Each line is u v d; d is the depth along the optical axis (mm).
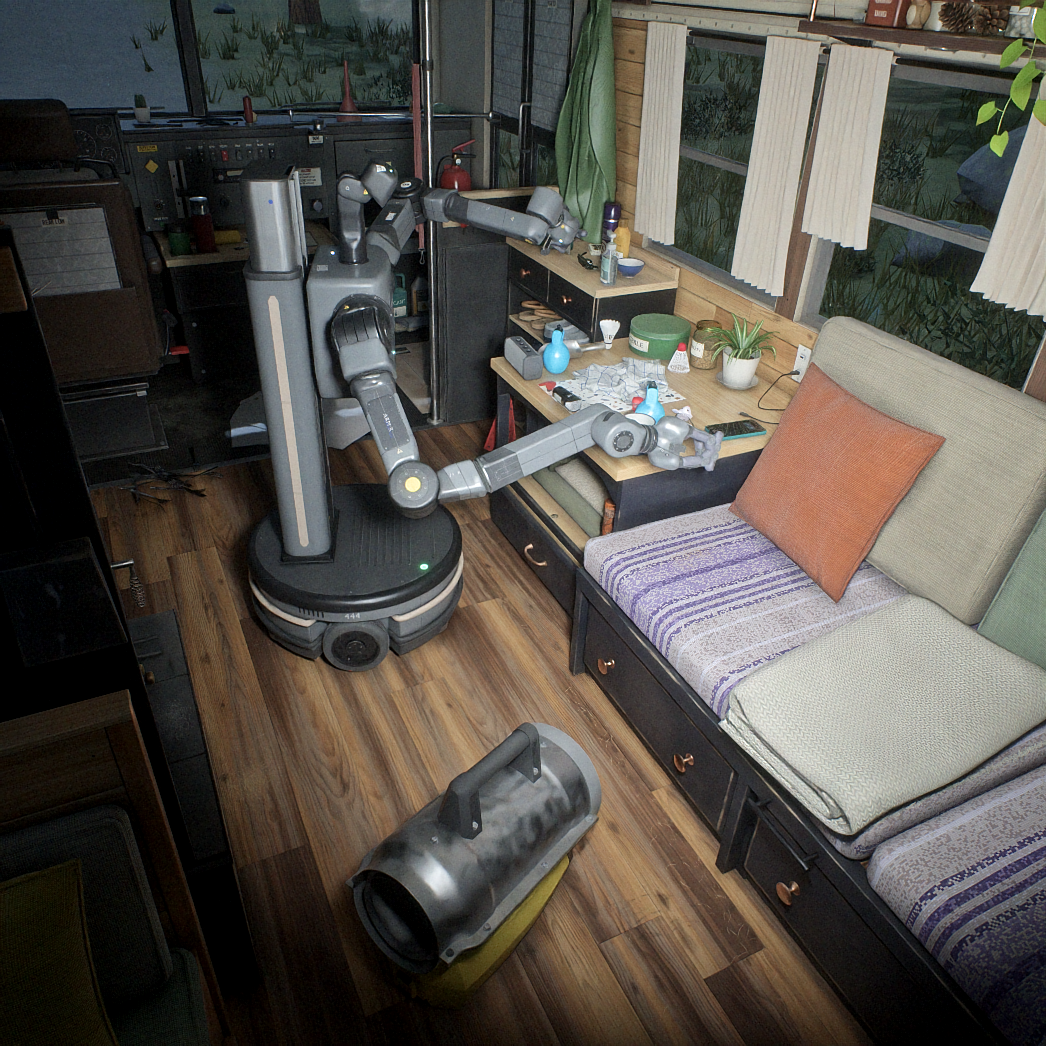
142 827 1049
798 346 2359
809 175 2189
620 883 1777
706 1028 1539
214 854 1352
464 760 2036
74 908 897
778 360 2443
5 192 2431
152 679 1470
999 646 1616
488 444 2848
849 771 1379
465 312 3287
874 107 1907
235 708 2151
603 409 1767
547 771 1609
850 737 1452
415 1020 1533
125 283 2737
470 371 3434
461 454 3302
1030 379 1770
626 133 2873
